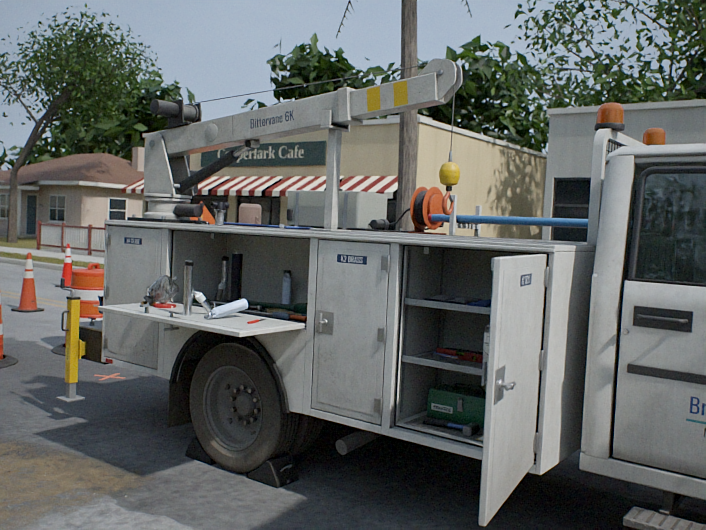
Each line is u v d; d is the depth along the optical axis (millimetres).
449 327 4057
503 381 2554
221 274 4988
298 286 4736
